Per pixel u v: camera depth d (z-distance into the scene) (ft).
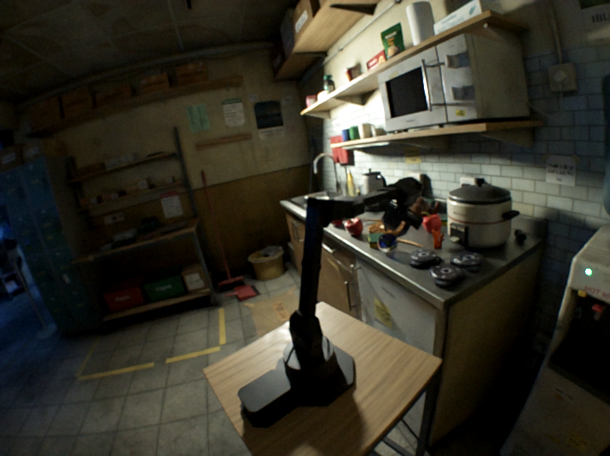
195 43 7.167
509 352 2.748
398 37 3.196
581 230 1.971
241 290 8.437
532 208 2.539
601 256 1.286
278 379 1.743
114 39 5.272
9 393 3.751
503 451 2.127
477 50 1.785
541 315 2.575
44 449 2.613
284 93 8.836
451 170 3.706
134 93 6.928
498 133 2.077
